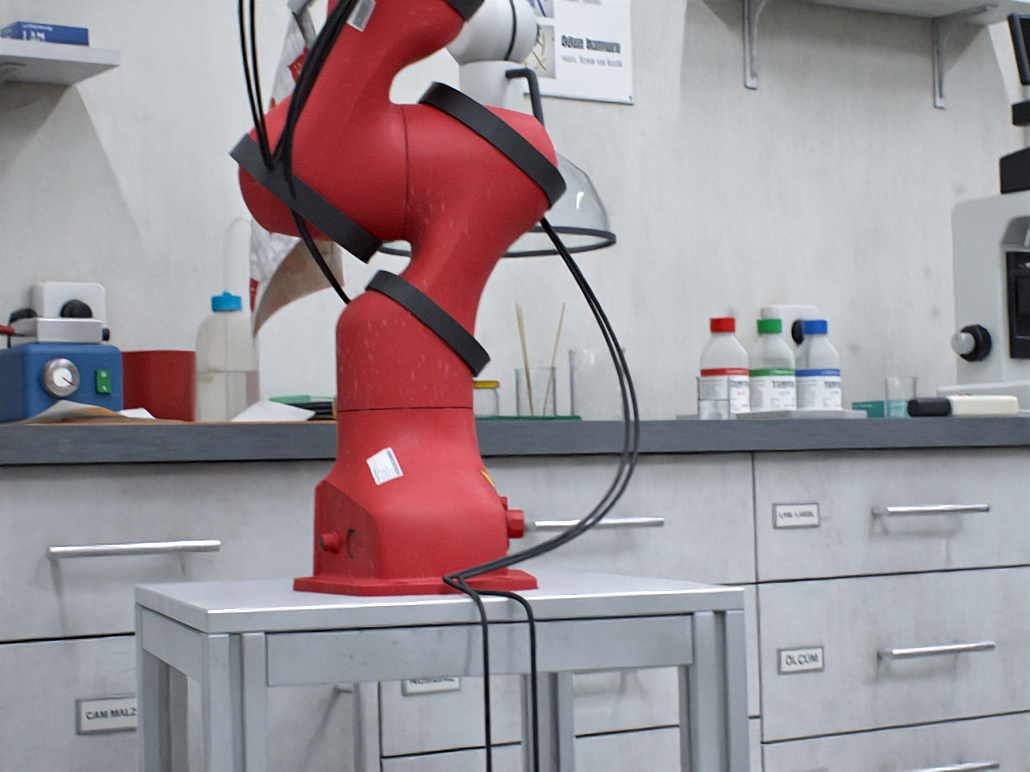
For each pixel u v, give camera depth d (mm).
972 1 3588
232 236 2942
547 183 1749
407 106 1752
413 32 1704
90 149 2831
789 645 2502
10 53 2616
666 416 3350
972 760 2633
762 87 3495
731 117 3455
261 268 2295
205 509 2091
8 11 2777
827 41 3581
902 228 3657
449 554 1633
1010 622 2709
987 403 2738
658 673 2392
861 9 3628
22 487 1988
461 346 1729
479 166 1728
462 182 1726
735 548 2463
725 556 2455
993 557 2698
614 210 3313
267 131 1719
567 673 1993
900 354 3639
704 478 2443
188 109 2914
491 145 1733
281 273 2397
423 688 2218
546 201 1764
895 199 3651
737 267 3446
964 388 3252
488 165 1730
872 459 2590
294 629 1497
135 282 2858
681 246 3384
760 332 2939
